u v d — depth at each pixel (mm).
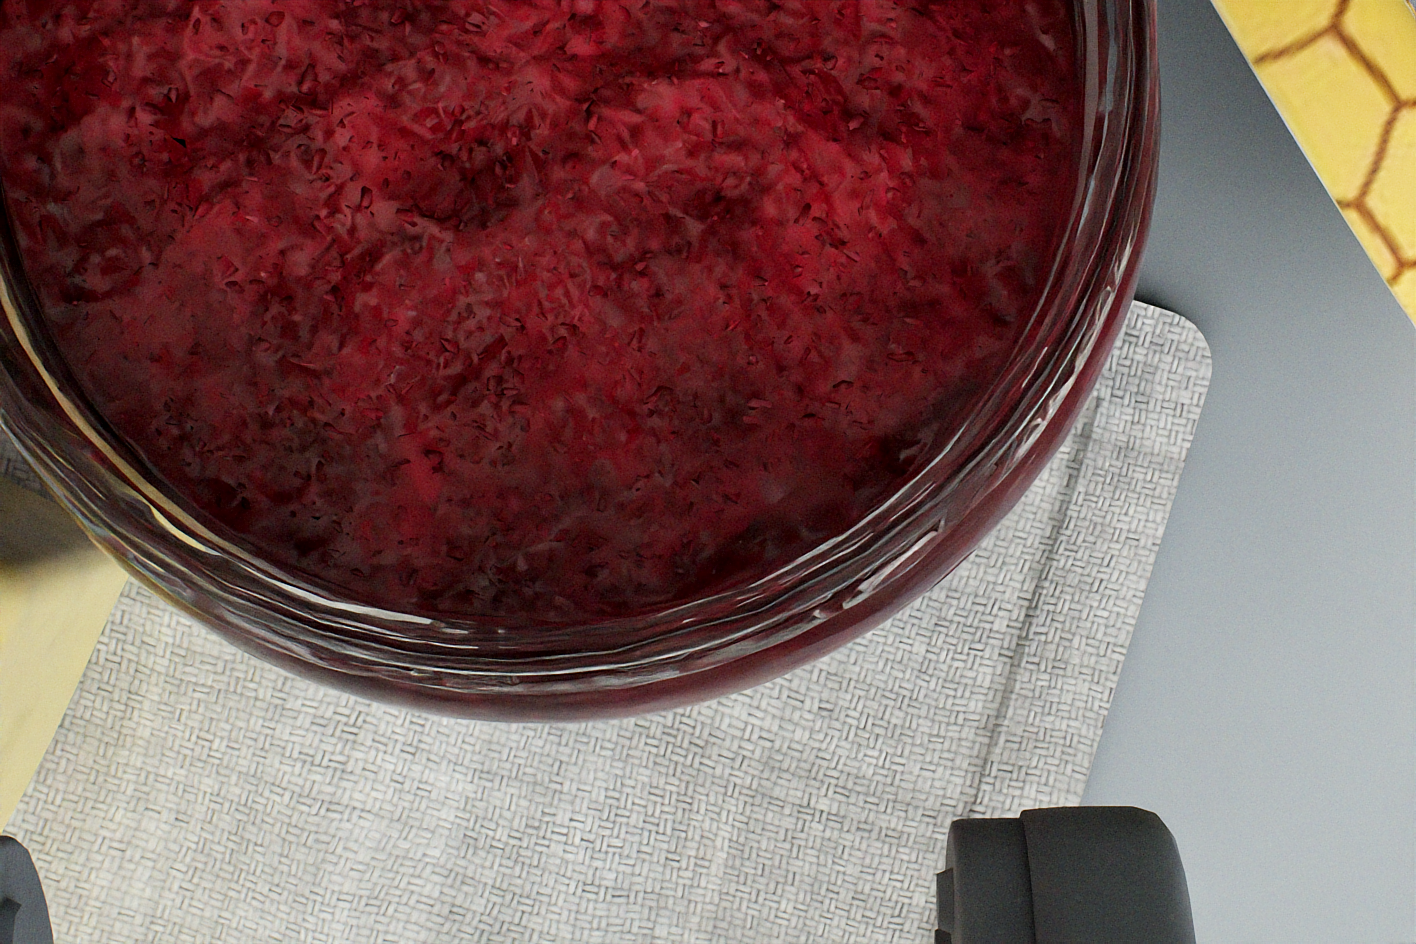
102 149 184
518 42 180
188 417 184
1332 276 255
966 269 191
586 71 180
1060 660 252
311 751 249
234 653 249
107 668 248
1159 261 255
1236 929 255
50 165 185
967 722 251
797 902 251
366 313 180
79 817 248
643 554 185
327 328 180
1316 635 255
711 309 181
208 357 183
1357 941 256
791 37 184
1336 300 255
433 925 249
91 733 248
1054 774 252
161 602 248
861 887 251
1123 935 122
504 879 250
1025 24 192
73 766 248
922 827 251
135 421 186
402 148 180
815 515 188
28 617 214
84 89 184
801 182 183
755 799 251
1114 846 126
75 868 248
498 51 180
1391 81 172
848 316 185
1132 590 252
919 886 251
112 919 248
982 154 189
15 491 241
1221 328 255
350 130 179
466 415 181
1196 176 255
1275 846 255
